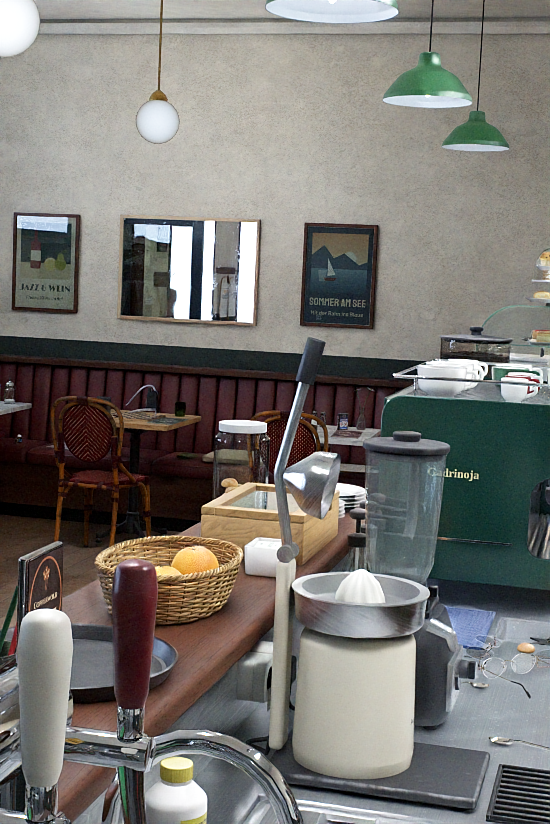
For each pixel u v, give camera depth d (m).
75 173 8.651
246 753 1.221
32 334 8.830
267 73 8.270
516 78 7.891
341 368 8.318
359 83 8.130
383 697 1.857
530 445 2.882
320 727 1.870
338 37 8.137
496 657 2.571
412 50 8.031
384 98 4.060
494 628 2.785
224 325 8.487
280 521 1.936
